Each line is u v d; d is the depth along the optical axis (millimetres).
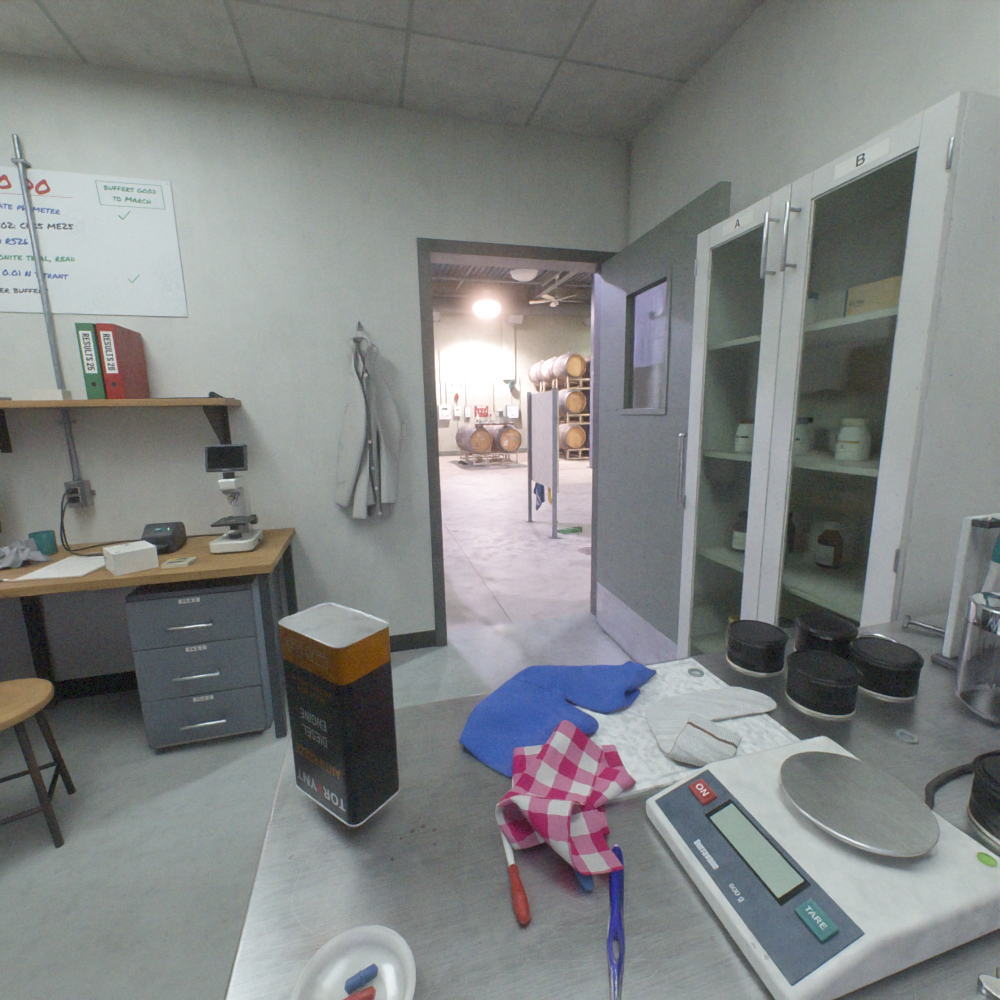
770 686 724
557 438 4774
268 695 2002
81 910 1282
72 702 2230
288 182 2145
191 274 2105
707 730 605
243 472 2292
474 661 2527
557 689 699
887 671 684
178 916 1261
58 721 2091
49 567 1800
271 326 2221
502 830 463
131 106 1956
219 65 1922
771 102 1667
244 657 1874
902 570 1011
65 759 1855
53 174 1922
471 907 409
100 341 1852
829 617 830
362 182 2222
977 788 479
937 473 988
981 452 1012
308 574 2452
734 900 387
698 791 477
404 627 2635
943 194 883
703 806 466
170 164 2021
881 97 1323
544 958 370
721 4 1678
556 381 12867
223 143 2058
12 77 1847
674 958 368
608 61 1942
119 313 2056
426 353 2413
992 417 1004
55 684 2230
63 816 1588
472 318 14213
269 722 1988
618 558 2580
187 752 1880
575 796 499
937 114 884
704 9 1698
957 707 665
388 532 2525
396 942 364
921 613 1046
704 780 490
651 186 2370
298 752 508
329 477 2400
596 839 461
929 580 1035
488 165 2355
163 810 1604
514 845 454
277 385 2269
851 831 405
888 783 455
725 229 1410
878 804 431
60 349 2027
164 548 1973
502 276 13418
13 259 1933
